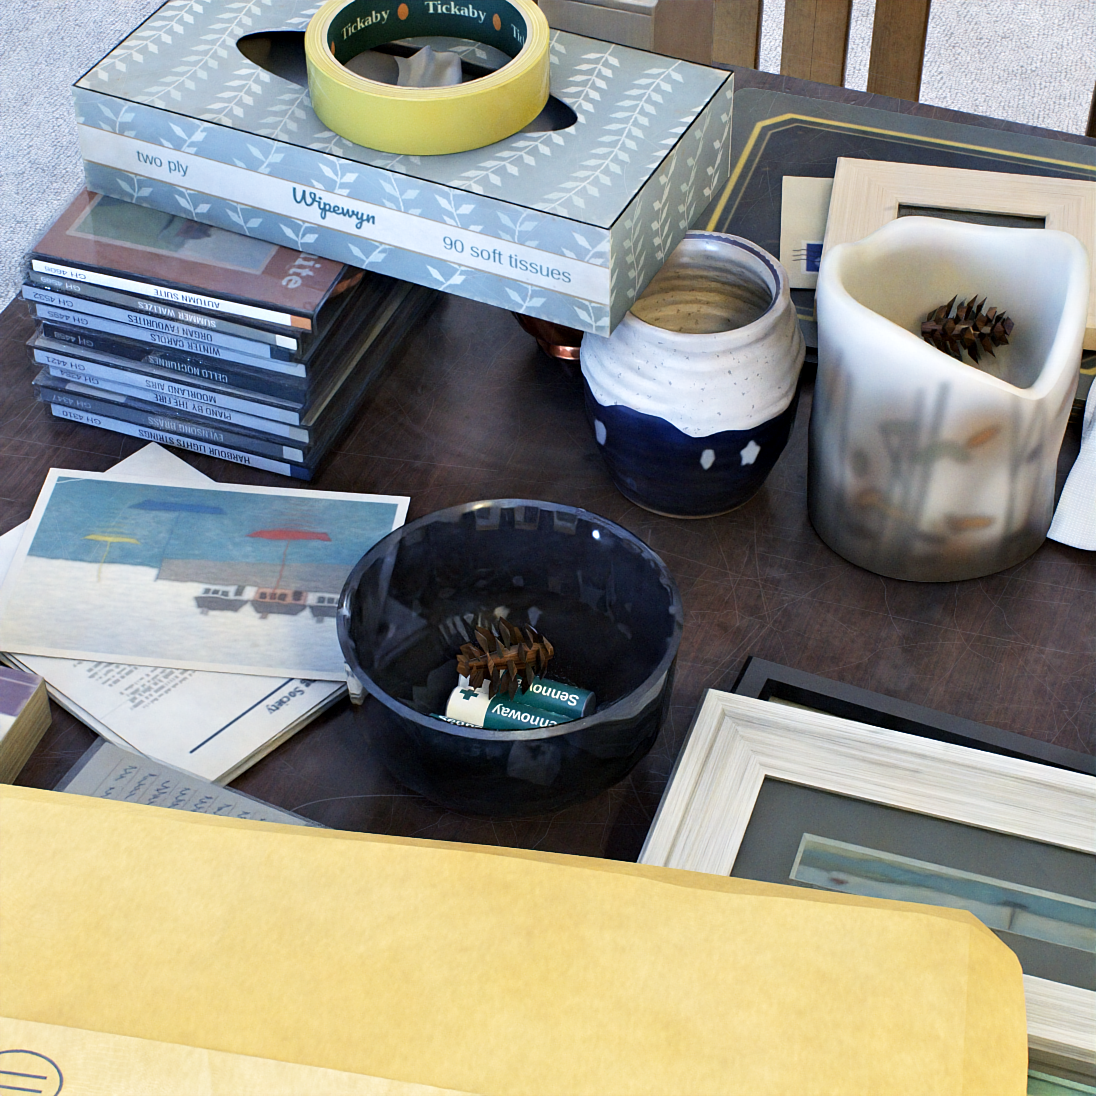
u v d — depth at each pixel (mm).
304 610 976
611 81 999
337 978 741
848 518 992
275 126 978
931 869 853
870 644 973
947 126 1208
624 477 1014
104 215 1023
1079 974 819
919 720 916
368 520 1014
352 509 1019
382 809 912
